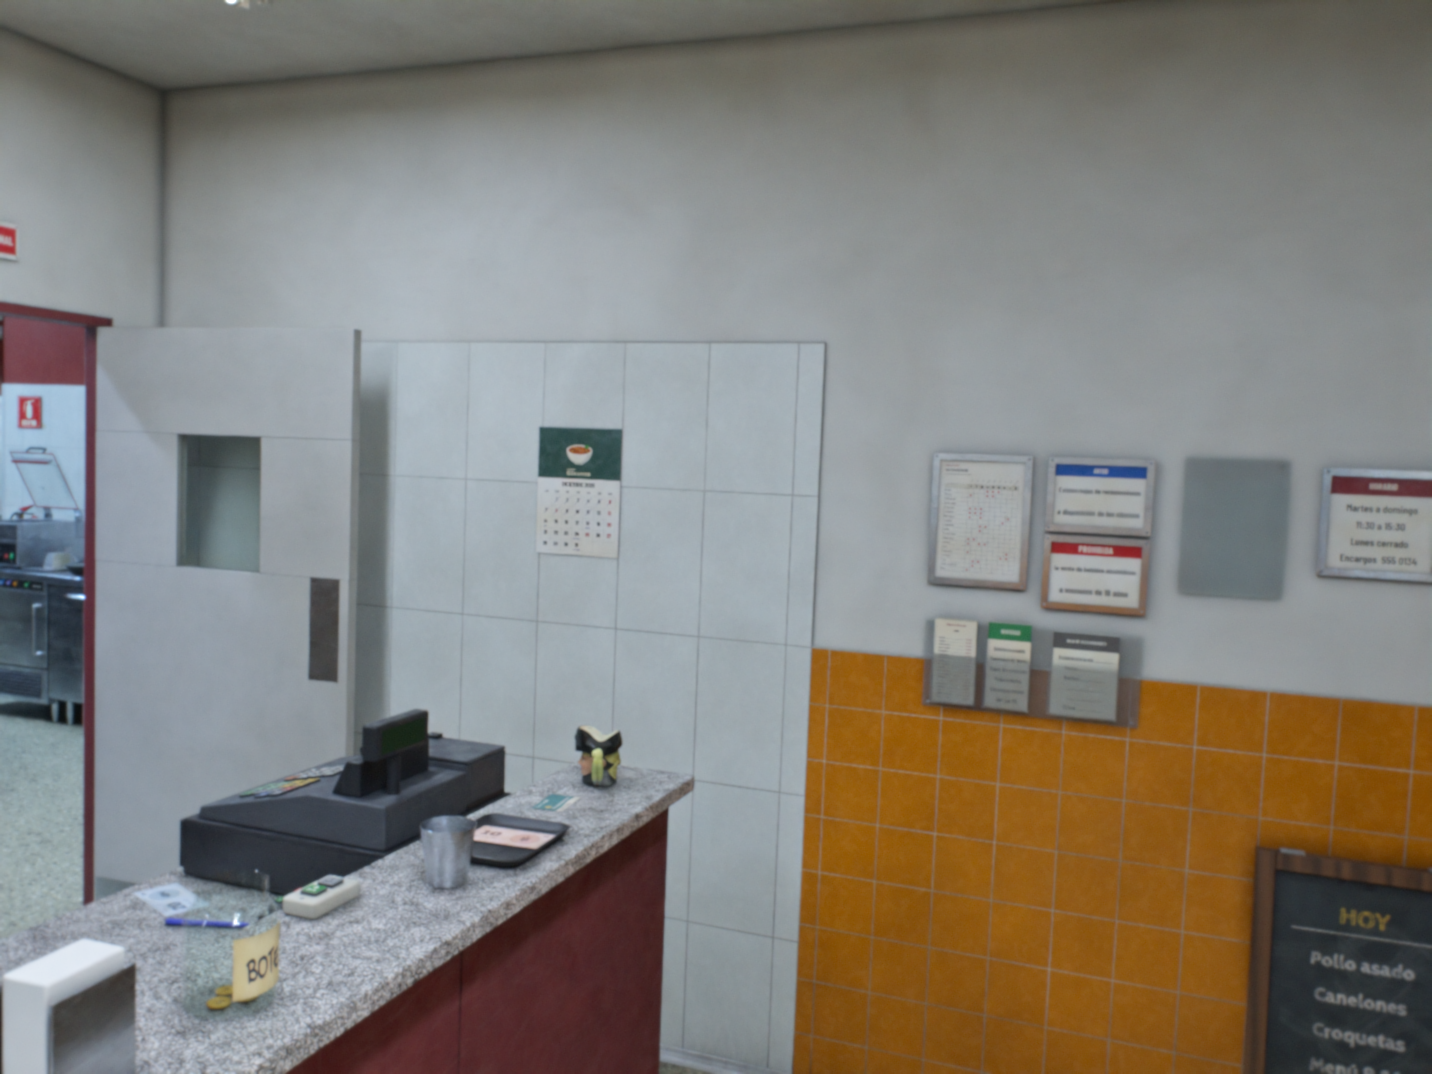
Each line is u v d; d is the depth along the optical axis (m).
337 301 3.550
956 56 2.878
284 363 3.356
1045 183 2.819
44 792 5.469
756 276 3.084
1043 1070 2.915
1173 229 2.725
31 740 6.387
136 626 3.563
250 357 3.390
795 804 3.108
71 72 3.425
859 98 2.966
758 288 3.084
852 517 3.025
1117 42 2.748
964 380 2.909
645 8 2.894
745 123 3.074
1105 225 2.777
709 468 3.148
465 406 3.403
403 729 1.956
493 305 3.363
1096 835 2.843
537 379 3.317
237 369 3.405
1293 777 2.685
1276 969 2.652
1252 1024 2.652
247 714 3.457
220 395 3.428
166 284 3.779
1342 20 2.585
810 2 2.815
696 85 3.117
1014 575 2.874
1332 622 2.648
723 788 3.178
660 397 3.188
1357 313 2.602
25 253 3.320
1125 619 2.803
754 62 3.058
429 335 3.443
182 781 3.540
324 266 3.561
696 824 3.211
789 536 3.079
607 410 3.245
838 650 3.048
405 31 3.119
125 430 3.537
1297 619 2.673
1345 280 2.607
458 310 3.404
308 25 3.103
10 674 6.796
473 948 1.550
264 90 3.607
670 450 3.185
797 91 3.022
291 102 3.574
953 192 2.896
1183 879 2.779
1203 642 2.745
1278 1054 2.638
